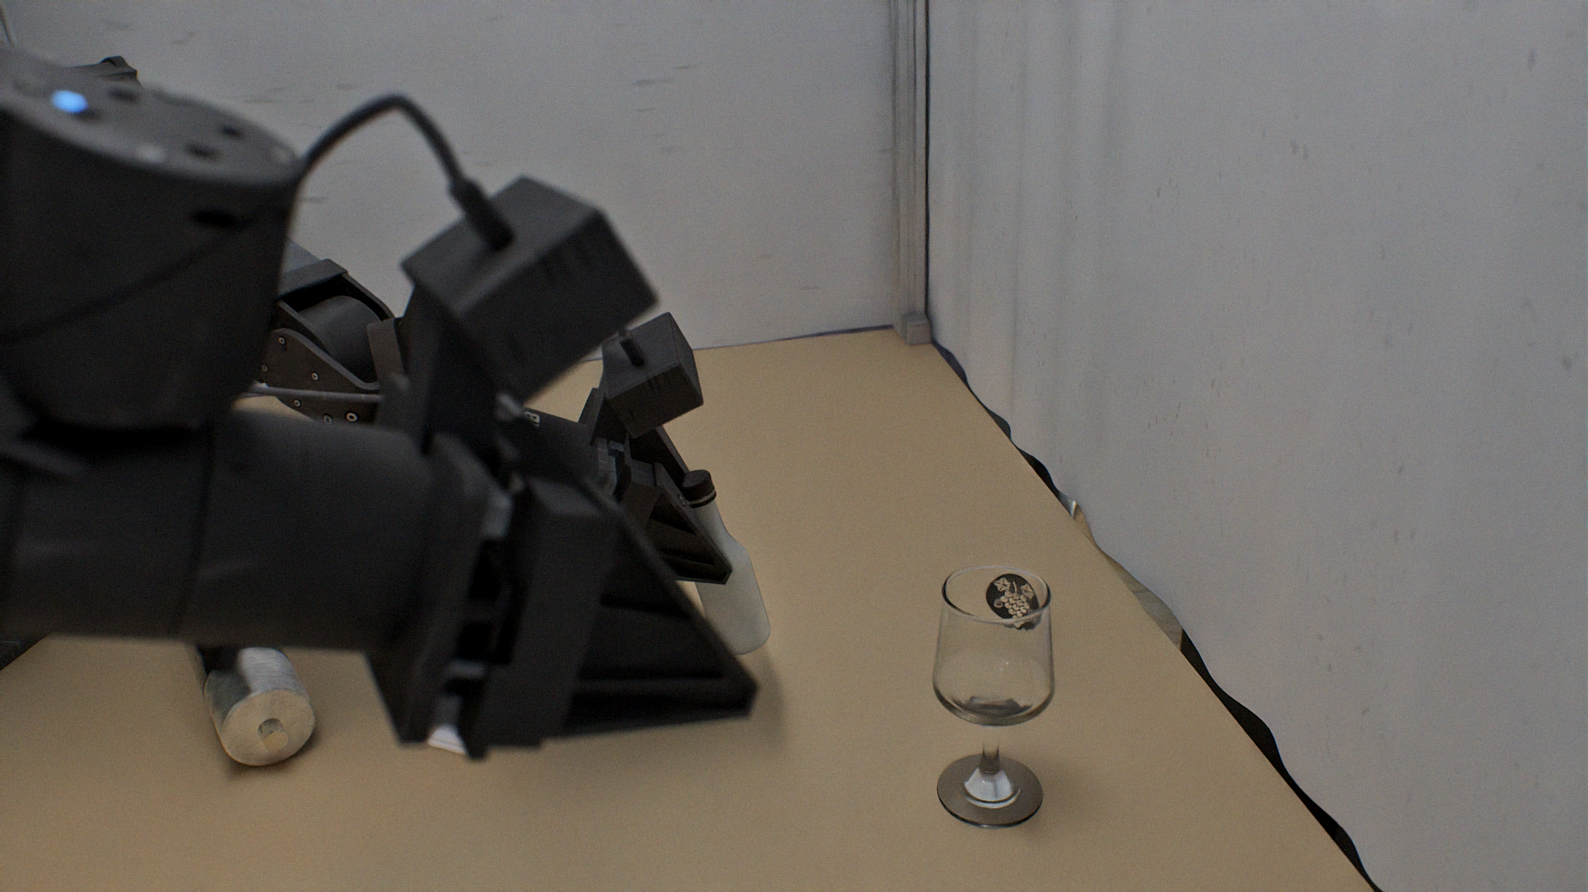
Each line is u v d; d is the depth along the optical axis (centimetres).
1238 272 73.2
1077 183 94.6
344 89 122.5
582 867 68.8
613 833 71.1
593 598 31.5
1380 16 58.3
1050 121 99.0
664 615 34.7
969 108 119.0
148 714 83.2
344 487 30.8
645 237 134.6
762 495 107.8
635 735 79.0
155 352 26.1
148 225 24.8
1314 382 67.5
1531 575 52.6
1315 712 69.6
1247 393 73.1
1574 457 49.6
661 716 35.1
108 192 24.3
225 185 25.3
